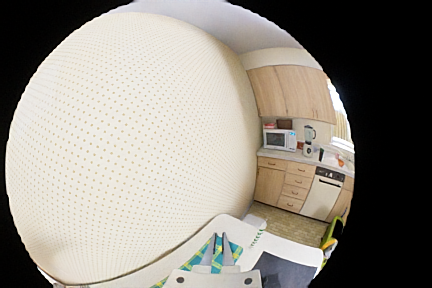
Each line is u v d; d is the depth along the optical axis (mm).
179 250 468
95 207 255
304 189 609
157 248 435
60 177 171
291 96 515
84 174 227
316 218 370
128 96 260
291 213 842
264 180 1123
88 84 163
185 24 215
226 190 714
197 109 432
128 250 339
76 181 211
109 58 159
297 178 692
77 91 147
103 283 203
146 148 336
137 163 327
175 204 451
